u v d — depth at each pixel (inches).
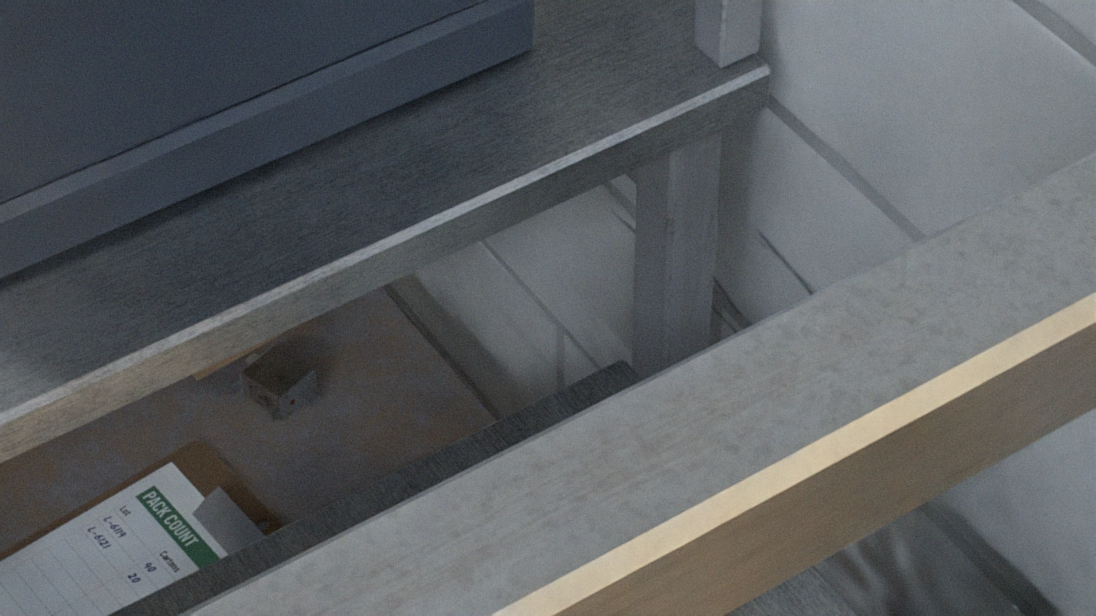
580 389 55.67
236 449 77.88
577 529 26.70
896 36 51.26
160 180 50.83
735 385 28.19
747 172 59.85
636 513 26.85
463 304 81.76
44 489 76.83
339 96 52.32
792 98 56.22
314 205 51.69
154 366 49.08
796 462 27.44
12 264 49.91
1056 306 29.01
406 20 52.02
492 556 26.46
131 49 48.06
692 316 60.68
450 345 84.68
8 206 49.07
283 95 51.48
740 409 27.92
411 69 53.09
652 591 27.09
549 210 71.82
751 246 61.33
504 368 80.88
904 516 60.16
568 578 26.26
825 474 27.68
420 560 26.44
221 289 49.93
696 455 27.44
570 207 70.36
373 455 77.58
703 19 54.31
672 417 27.86
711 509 26.98
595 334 72.70
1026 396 29.34
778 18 55.26
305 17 50.24
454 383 79.75
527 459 27.44
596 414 27.91
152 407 79.25
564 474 27.27
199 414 78.99
